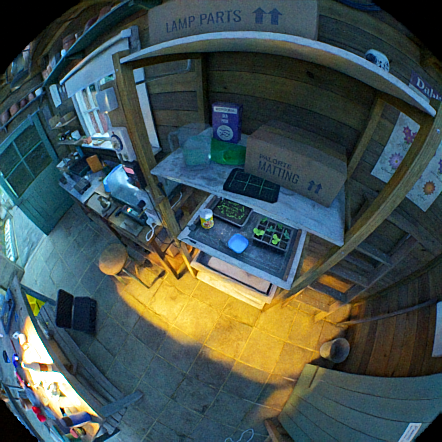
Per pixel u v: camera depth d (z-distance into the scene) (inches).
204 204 45.84
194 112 30.58
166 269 64.19
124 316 59.04
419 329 19.16
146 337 55.38
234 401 43.08
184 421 37.07
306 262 54.92
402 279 34.09
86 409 16.09
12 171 36.76
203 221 39.14
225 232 40.89
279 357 52.26
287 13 3.89
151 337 55.58
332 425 16.08
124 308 60.87
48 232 79.25
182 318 60.47
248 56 16.97
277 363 51.02
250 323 59.85
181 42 7.05
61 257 71.57
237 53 17.00
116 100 13.73
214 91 24.95
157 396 42.36
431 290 20.31
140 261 72.82
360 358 37.00
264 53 15.61
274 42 6.21
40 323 40.16
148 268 71.13
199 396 43.98
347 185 23.67
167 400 41.88
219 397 44.02
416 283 27.71
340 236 17.42
